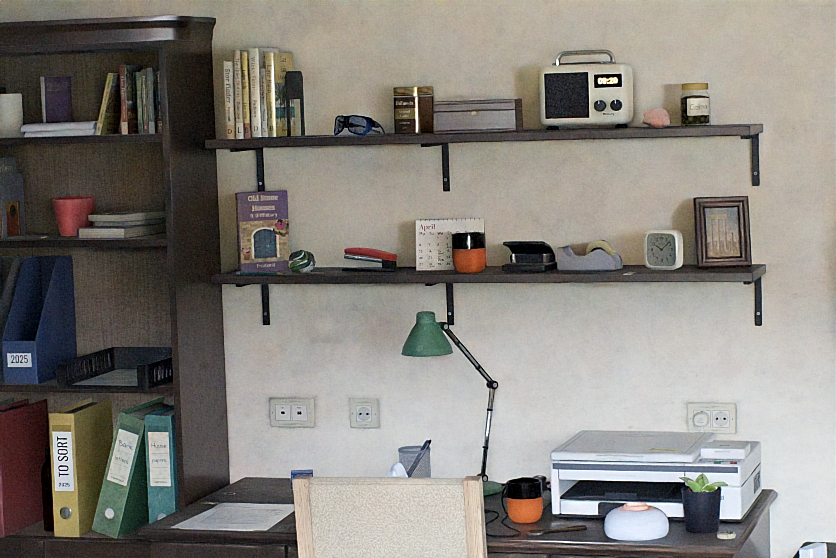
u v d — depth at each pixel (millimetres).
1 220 5498
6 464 5493
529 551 4727
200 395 5439
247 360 5600
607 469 4889
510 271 5194
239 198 5395
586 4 5249
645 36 5214
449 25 5355
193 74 5407
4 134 5464
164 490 5355
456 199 5393
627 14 5222
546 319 5354
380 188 5449
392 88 5414
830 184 5117
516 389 5393
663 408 5288
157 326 5635
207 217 5489
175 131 5297
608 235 5287
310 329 5540
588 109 5111
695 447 4925
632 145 5248
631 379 5304
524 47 5305
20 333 5577
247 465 5628
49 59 5654
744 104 5159
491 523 4911
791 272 5164
